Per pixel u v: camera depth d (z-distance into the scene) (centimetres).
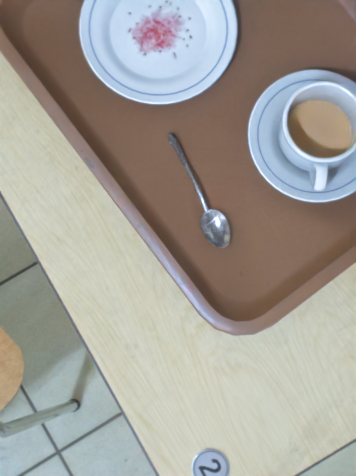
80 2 108.9
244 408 102.3
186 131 106.8
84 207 105.4
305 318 104.1
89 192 105.7
